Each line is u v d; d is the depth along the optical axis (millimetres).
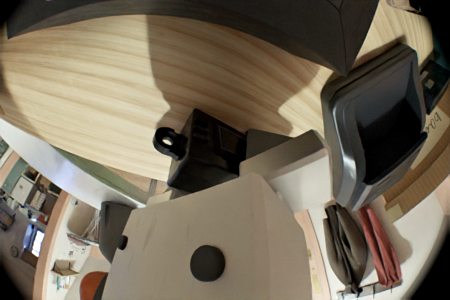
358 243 542
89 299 126
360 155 63
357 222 684
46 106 54
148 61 54
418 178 58
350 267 502
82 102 61
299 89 68
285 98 73
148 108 72
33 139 160
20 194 750
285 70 61
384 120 64
